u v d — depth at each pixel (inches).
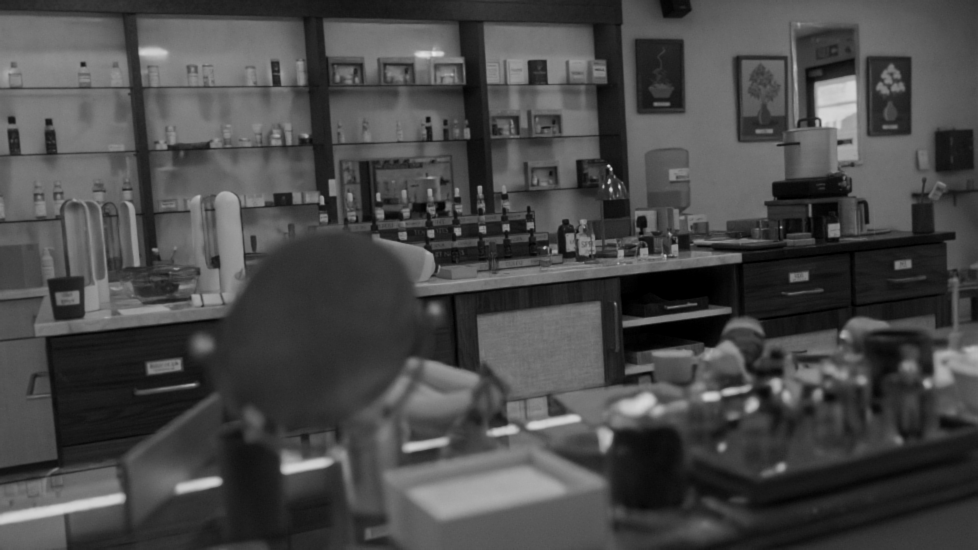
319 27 187.55
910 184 272.08
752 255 115.55
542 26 220.02
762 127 247.73
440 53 209.20
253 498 30.20
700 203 241.43
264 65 193.30
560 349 105.79
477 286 100.31
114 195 182.62
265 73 193.47
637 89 230.94
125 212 117.00
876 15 263.32
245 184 192.91
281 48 194.57
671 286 128.58
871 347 41.35
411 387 27.16
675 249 113.62
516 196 218.82
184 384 87.42
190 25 186.88
